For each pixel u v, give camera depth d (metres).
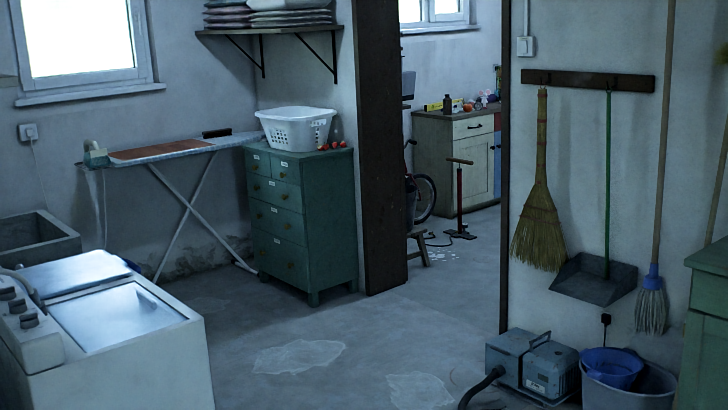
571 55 2.627
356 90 3.667
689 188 2.371
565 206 2.797
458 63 5.646
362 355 3.298
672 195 2.426
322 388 3.024
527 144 2.881
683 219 2.412
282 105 4.282
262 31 3.542
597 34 2.522
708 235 2.159
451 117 5.071
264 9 3.599
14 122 3.601
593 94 2.589
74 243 2.487
